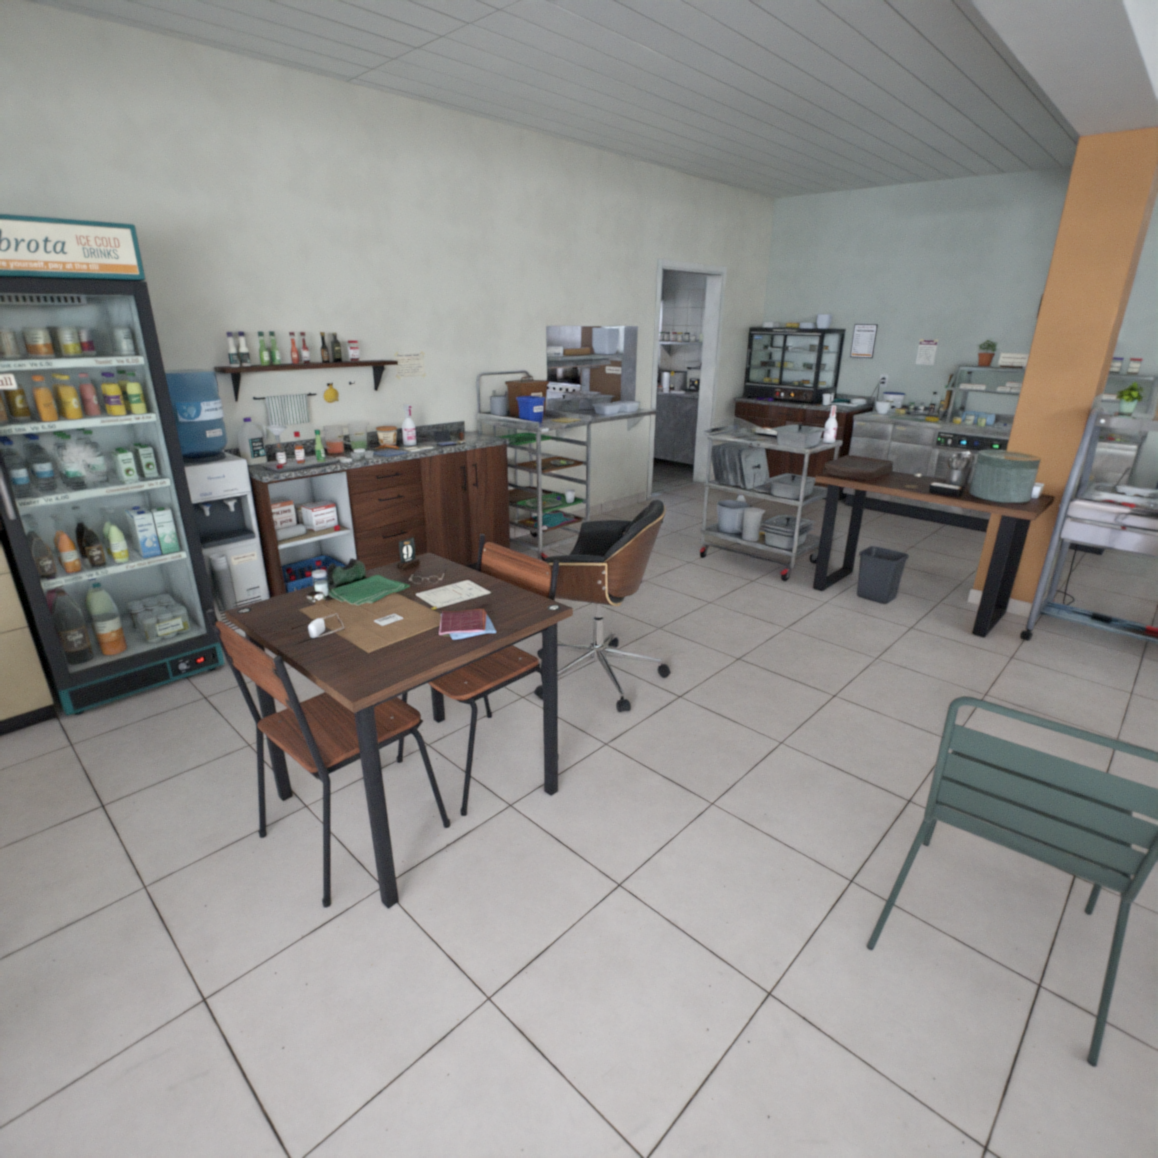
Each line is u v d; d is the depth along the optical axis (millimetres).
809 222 6522
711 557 4897
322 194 3573
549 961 1790
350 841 2196
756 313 7004
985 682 3219
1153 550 3160
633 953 1816
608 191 5056
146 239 3062
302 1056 1544
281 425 3412
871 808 2372
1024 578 3912
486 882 2043
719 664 3367
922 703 3035
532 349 4927
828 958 1804
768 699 3058
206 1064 1521
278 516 3641
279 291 3548
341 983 1720
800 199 6522
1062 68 2386
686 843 2206
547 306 4922
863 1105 1456
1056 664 3396
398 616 2081
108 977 1720
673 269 5838
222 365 3442
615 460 5958
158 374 2702
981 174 5422
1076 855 1586
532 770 2558
